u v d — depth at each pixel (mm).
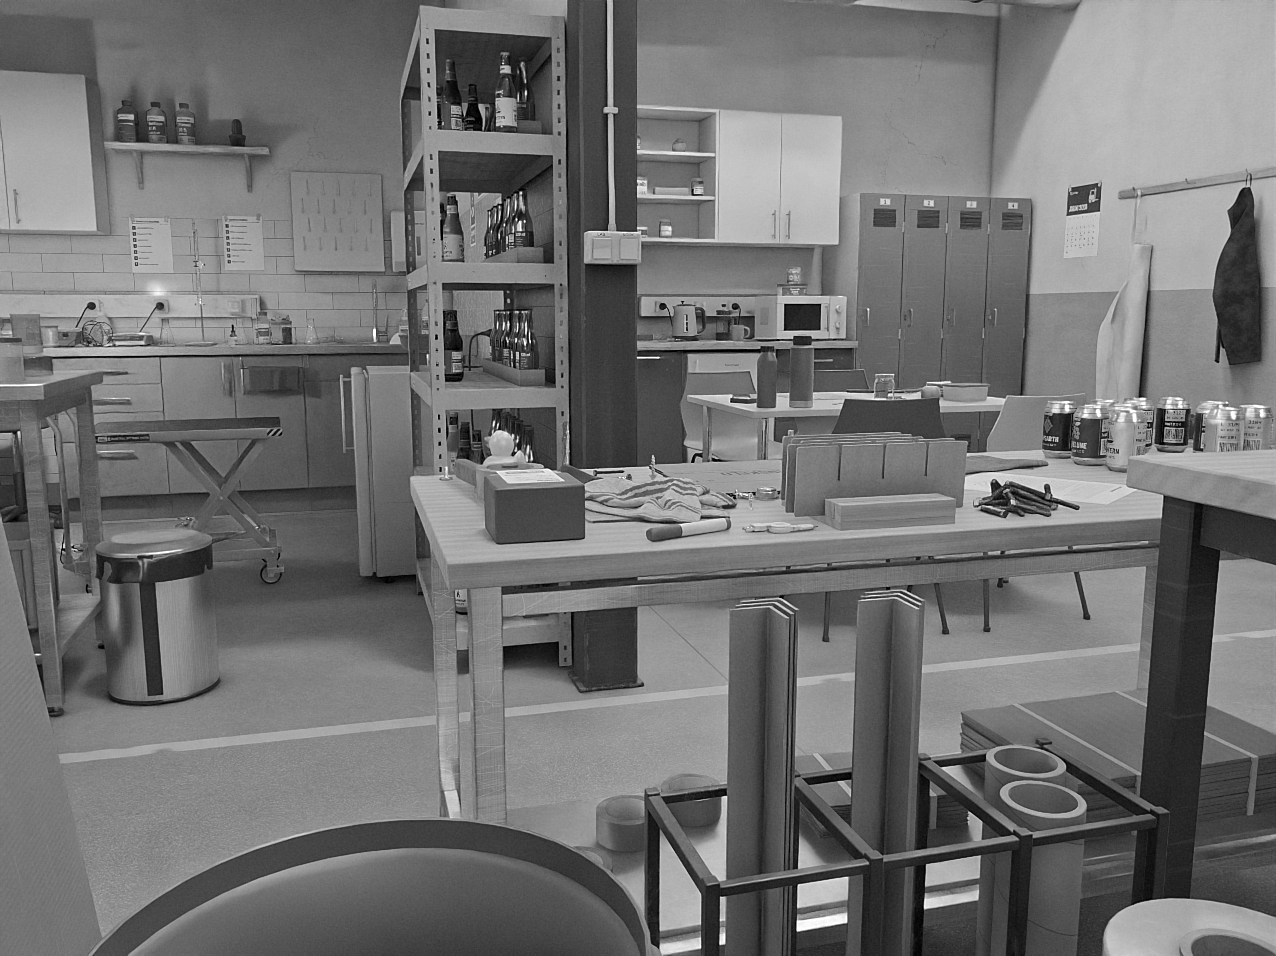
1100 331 5997
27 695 1033
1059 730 1929
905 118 6831
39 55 5457
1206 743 1872
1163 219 5607
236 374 5405
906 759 1188
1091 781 1274
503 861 935
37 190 5255
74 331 5428
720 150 6183
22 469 5725
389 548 4150
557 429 3083
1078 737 1899
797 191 6351
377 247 6041
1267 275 4994
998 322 6665
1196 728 1294
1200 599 1266
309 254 5947
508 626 3146
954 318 6536
